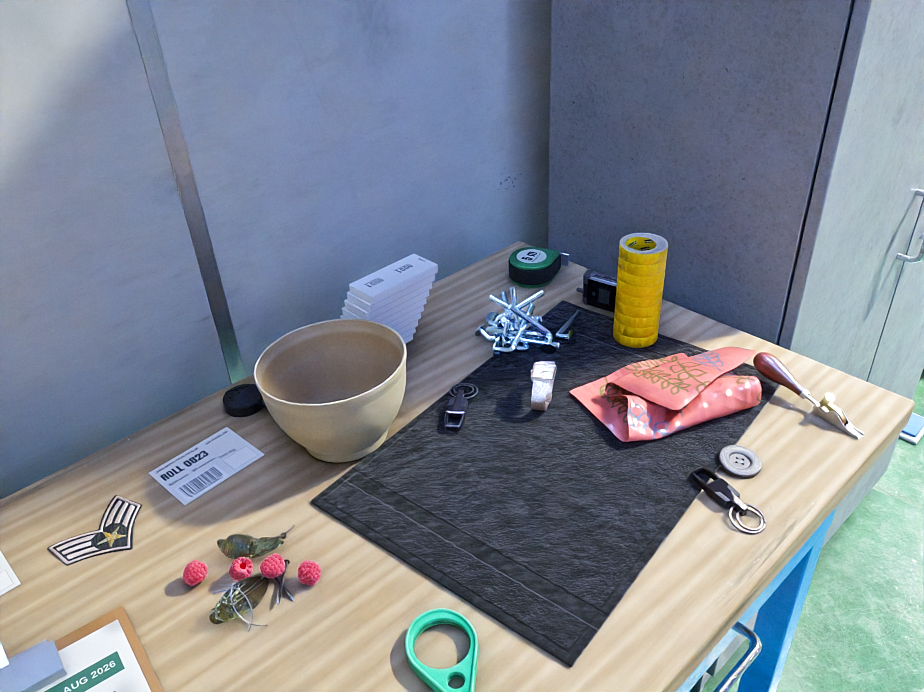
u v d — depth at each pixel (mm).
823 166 917
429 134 1186
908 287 1374
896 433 869
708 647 656
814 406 864
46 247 860
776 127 937
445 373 967
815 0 844
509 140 1316
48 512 799
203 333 1044
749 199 1004
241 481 824
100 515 792
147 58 855
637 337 975
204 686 627
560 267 1161
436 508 772
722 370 879
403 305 963
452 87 1181
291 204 1062
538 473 806
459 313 1082
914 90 1003
